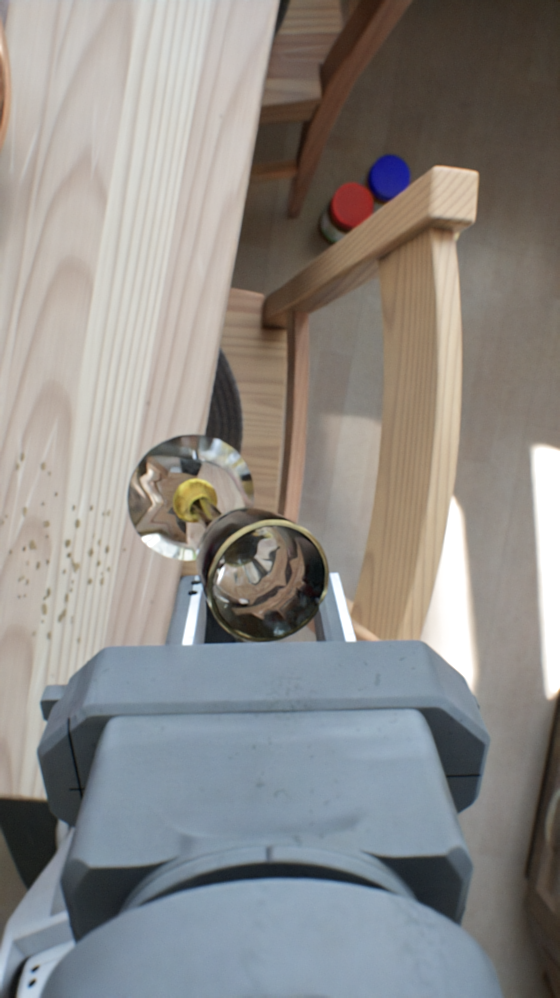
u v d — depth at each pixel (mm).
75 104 434
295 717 160
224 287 461
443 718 165
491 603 1333
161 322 455
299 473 687
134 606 469
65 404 450
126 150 442
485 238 1264
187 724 158
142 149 443
